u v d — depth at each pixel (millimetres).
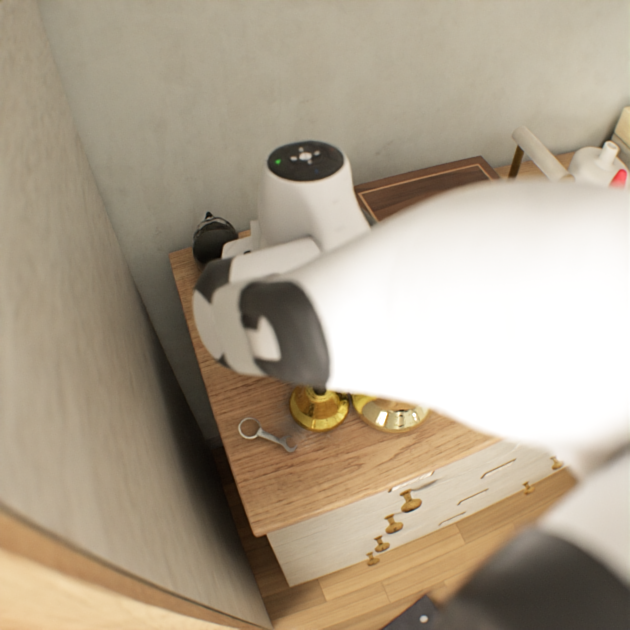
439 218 213
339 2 649
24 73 379
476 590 125
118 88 639
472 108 891
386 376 258
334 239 450
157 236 877
